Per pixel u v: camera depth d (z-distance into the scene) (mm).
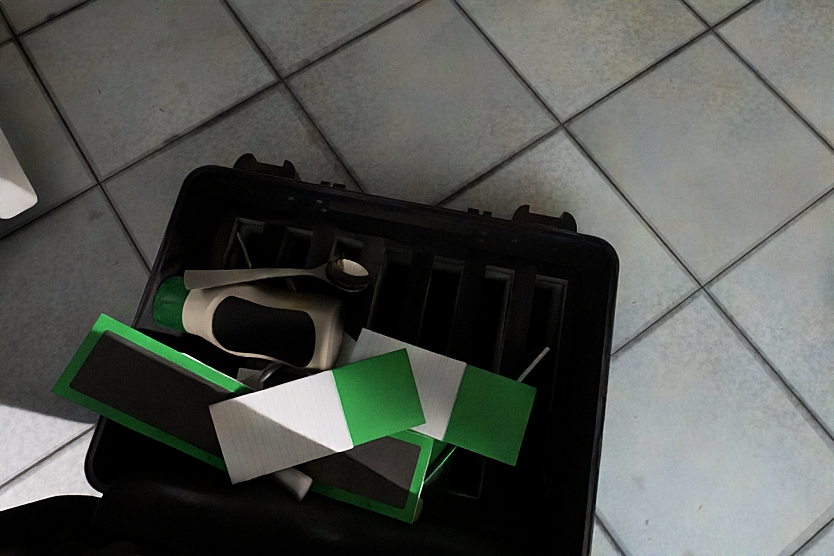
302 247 629
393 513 451
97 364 423
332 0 748
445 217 484
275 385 487
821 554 554
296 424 451
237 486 456
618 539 557
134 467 472
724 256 645
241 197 550
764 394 600
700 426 590
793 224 657
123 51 723
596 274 507
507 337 525
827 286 635
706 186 671
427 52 725
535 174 675
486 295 614
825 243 650
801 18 744
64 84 708
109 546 378
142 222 654
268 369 479
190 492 410
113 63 718
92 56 721
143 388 432
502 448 470
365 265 545
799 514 565
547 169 677
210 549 383
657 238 651
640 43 731
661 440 585
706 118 698
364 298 535
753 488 572
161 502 396
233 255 573
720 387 602
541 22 740
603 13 744
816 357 612
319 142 686
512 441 471
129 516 388
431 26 737
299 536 389
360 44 728
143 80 710
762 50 728
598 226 655
